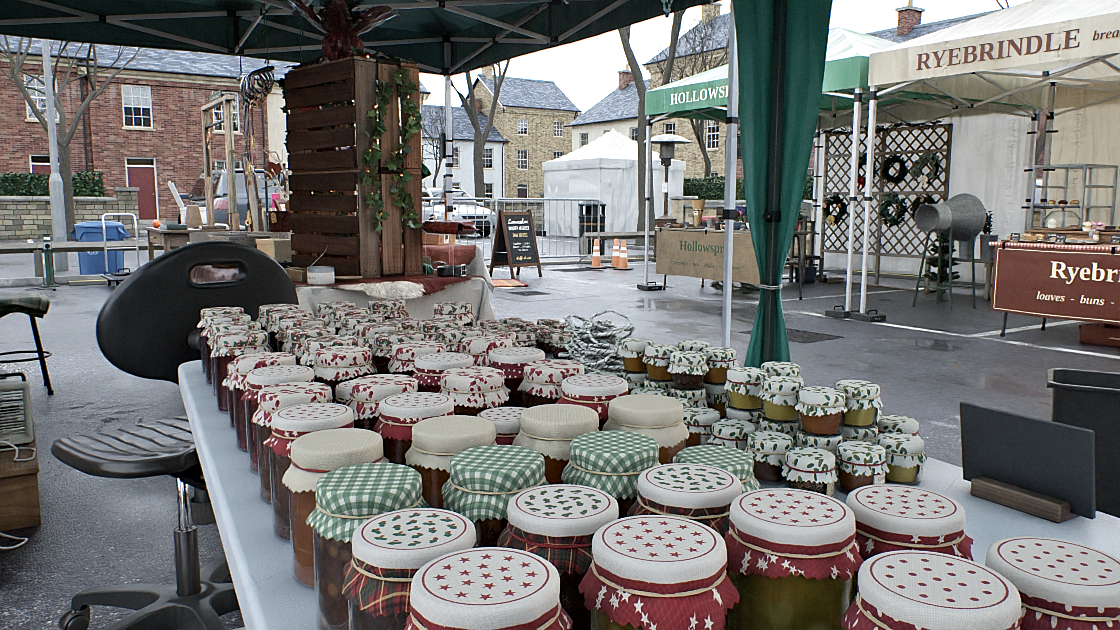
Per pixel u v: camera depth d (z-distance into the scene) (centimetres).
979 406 83.6
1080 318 607.0
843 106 1114.3
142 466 164.7
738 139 384.3
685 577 40.1
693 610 40.2
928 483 88.2
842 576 44.7
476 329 121.8
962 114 975.6
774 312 334.1
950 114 986.0
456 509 58.2
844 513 46.7
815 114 315.0
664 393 109.3
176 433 190.0
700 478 56.3
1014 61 624.4
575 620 49.1
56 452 176.3
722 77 911.6
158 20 512.4
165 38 515.9
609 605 40.9
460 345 118.4
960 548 49.7
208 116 820.1
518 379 100.7
